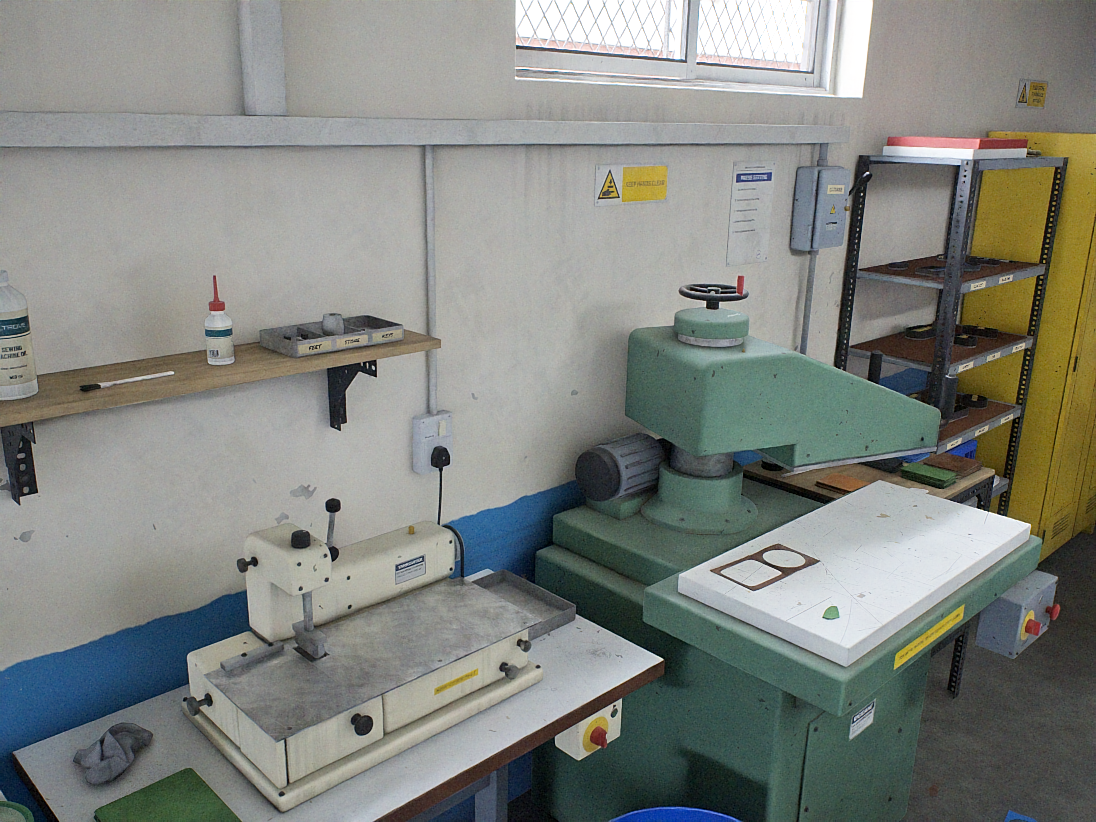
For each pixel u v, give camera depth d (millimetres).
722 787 2112
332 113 1843
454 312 2159
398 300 2046
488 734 1704
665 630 2007
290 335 1845
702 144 2625
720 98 2634
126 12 1552
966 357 3258
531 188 2234
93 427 1664
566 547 2429
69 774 1578
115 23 1545
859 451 2406
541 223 2280
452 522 2298
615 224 2457
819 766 2140
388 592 1873
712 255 2767
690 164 2609
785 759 2027
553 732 1751
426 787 1566
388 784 1571
